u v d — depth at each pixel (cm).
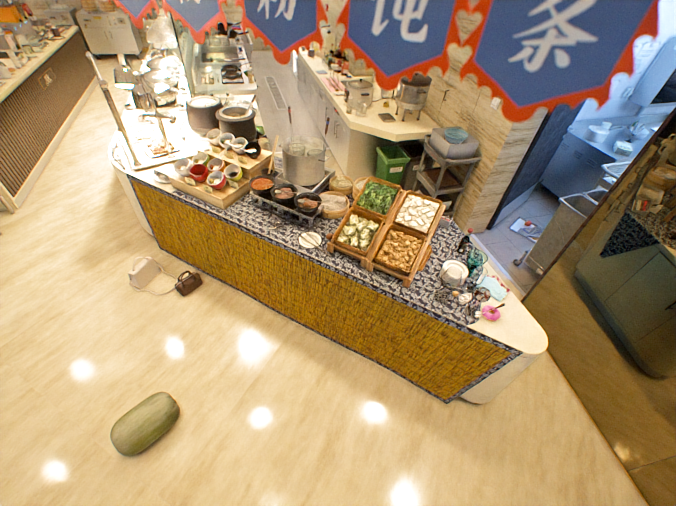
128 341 251.2
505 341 176.2
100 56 736.0
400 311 200.5
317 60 523.3
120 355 242.9
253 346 254.6
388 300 200.0
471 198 337.5
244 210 242.5
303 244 217.7
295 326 269.6
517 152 297.5
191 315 271.0
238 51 518.6
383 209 217.8
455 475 201.4
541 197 431.3
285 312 270.4
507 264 337.1
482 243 358.2
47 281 286.7
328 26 505.3
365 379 241.2
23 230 329.6
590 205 275.5
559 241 284.2
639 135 371.2
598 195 291.4
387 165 379.5
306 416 220.5
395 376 244.2
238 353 249.7
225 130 292.9
